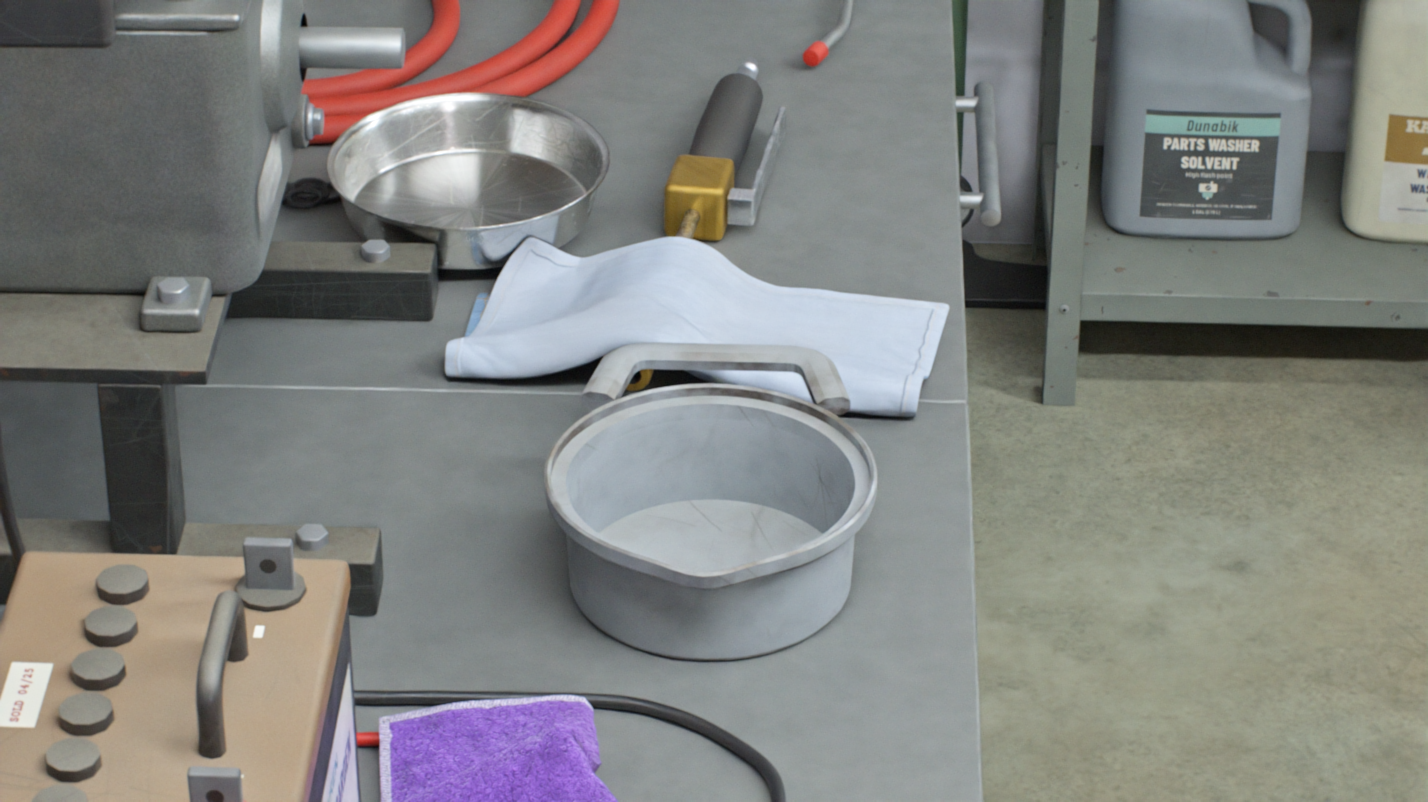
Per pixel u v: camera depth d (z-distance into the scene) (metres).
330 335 1.923
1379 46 3.428
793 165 2.076
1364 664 3.173
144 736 1.381
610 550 1.657
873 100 2.141
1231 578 3.281
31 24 1.553
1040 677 3.159
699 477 1.784
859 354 1.902
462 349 1.878
